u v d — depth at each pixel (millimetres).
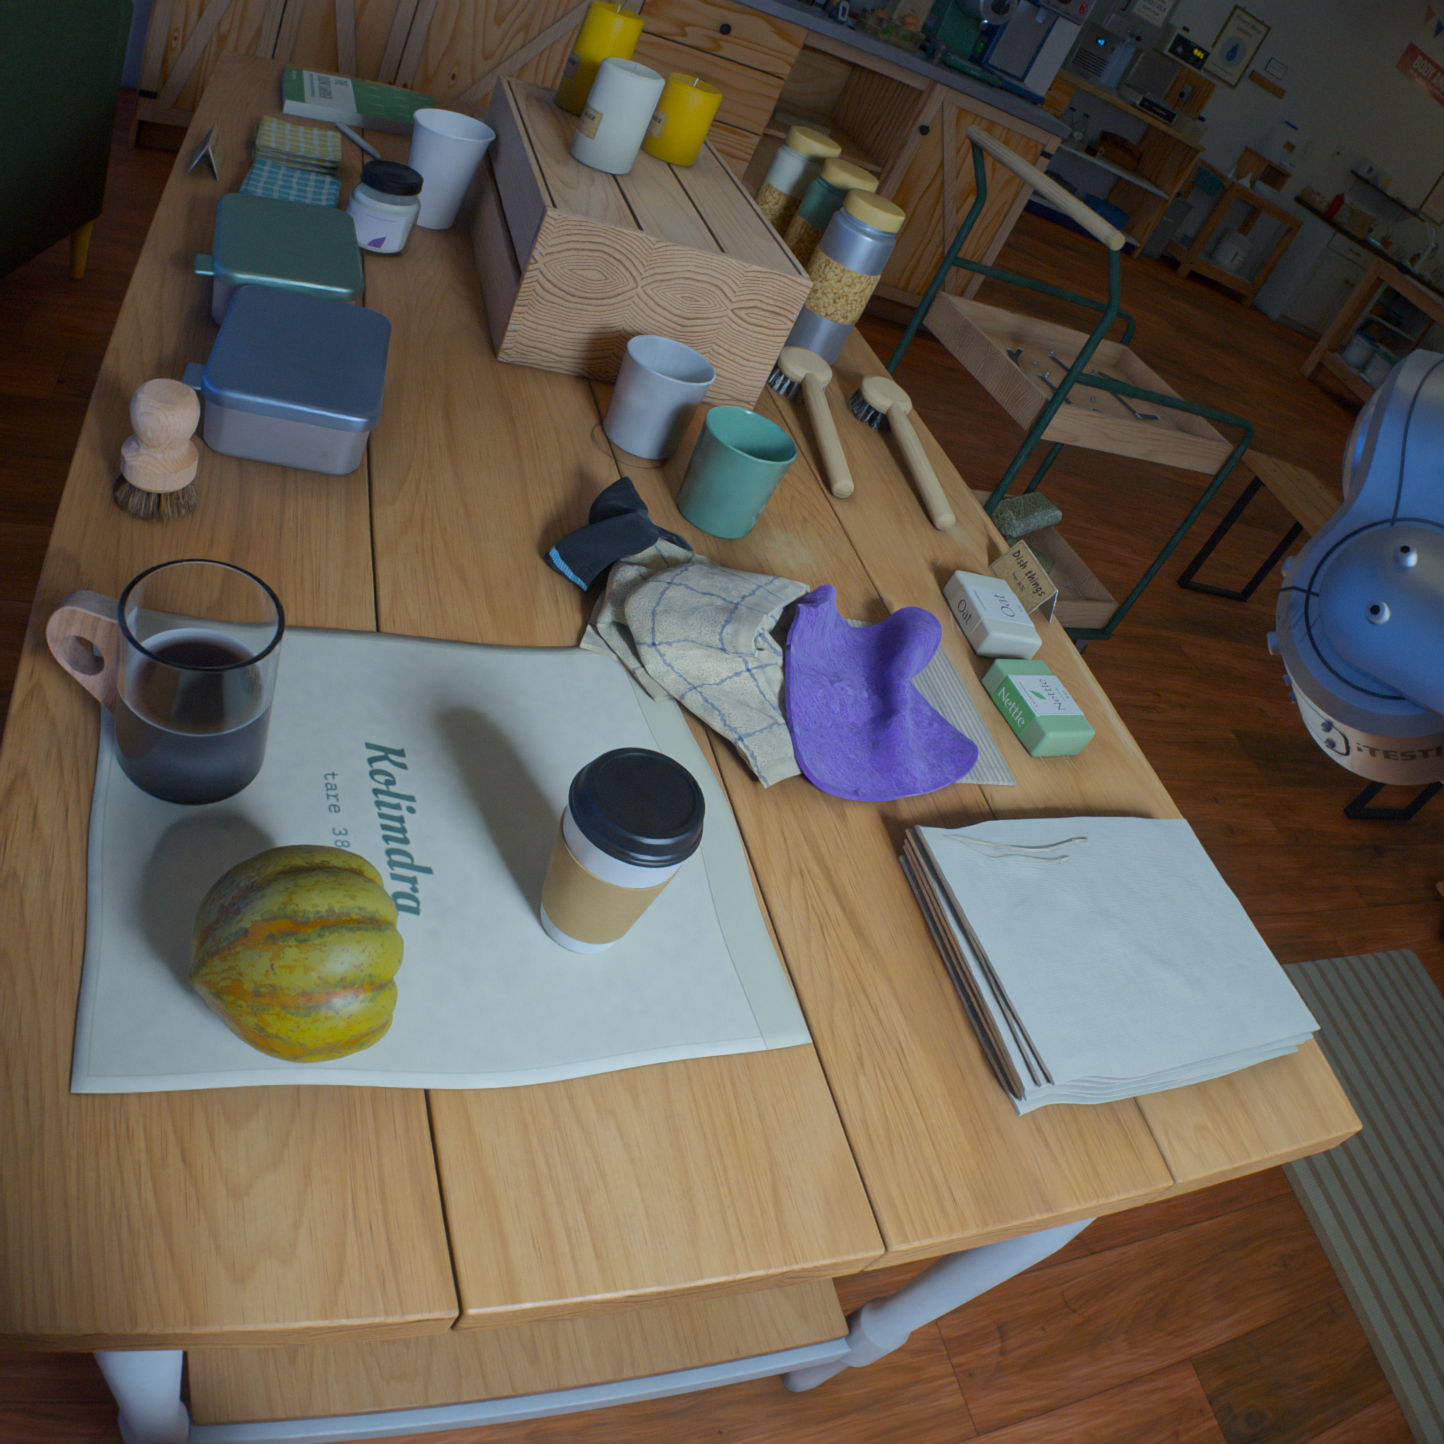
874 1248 514
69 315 2080
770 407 1136
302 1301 395
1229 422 2142
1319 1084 726
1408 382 231
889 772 768
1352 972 2209
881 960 655
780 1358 1032
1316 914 2324
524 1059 516
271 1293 392
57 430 1825
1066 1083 612
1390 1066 2031
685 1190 501
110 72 1876
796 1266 493
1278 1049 711
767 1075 566
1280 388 6174
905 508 1092
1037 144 3499
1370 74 7099
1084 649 2620
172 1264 382
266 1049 428
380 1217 434
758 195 1347
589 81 1122
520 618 746
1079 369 1858
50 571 603
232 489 721
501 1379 899
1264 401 5703
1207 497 2313
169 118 2683
